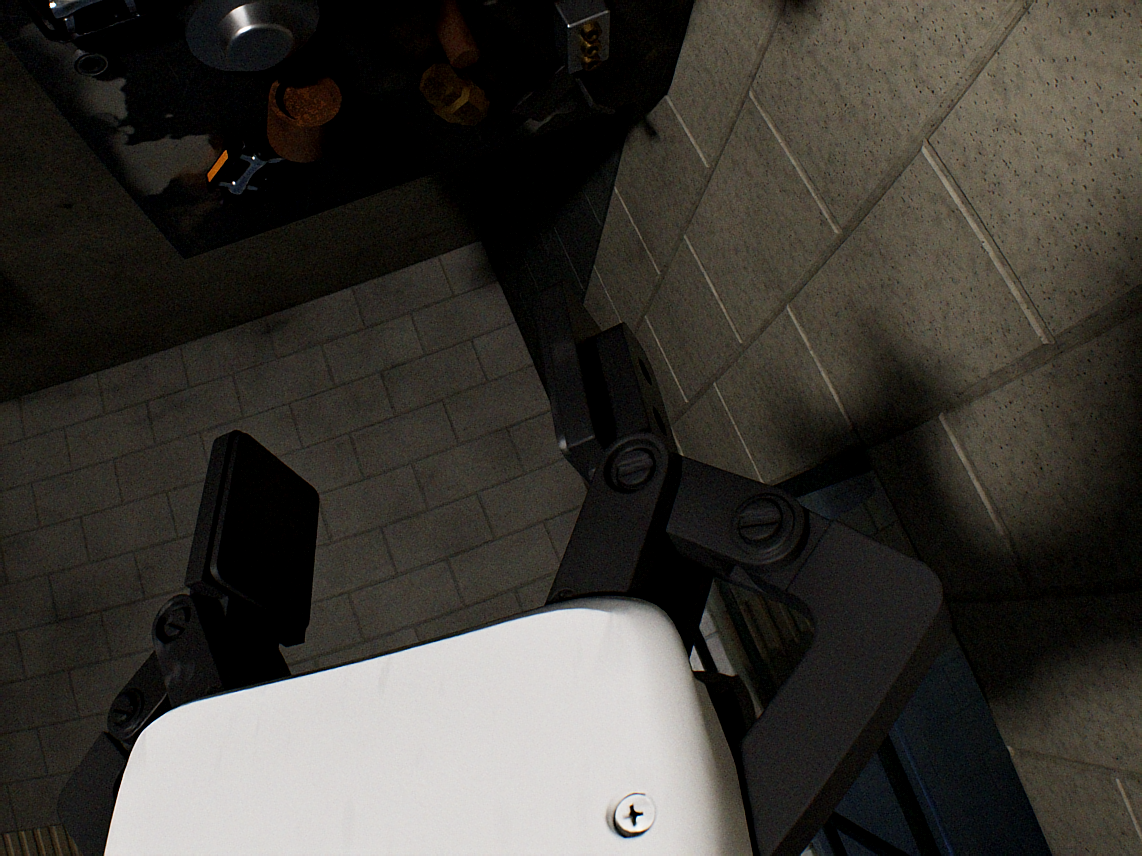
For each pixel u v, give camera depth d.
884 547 0.093
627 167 1.403
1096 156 0.446
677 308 1.375
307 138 0.781
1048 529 0.563
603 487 0.118
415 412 3.248
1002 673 0.656
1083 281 0.481
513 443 3.154
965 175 0.583
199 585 0.146
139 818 0.100
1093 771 0.524
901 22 0.608
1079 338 0.499
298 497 0.182
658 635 0.091
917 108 0.621
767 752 0.081
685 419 1.521
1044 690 0.588
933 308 0.670
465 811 0.080
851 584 0.092
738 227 1.040
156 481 3.157
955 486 0.691
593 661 0.090
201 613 0.142
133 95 0.749
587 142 1.590
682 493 0.116
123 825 0.101
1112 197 0.440
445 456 3.146
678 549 0.117
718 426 1.345
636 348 0.152
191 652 0.134
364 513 3.048
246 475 0.171
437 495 3.067
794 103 0.812
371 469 3.138
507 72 0.937
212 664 0.129
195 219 0.963
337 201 1.044
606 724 0.082
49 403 3.352
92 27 0.641
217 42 0.706
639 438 0.122
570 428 0.128
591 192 1.677
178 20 0.693
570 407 0.131
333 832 0.084
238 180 0.898
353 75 0.843
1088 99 0.441
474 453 3.144
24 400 3.364
